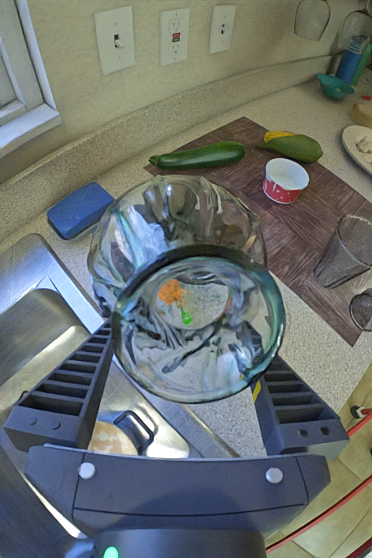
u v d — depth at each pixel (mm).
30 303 439
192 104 557
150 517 62
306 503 67
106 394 535
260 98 711
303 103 722
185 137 598
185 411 349
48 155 423
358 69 785
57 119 365
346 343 399
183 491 71
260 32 511
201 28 414
